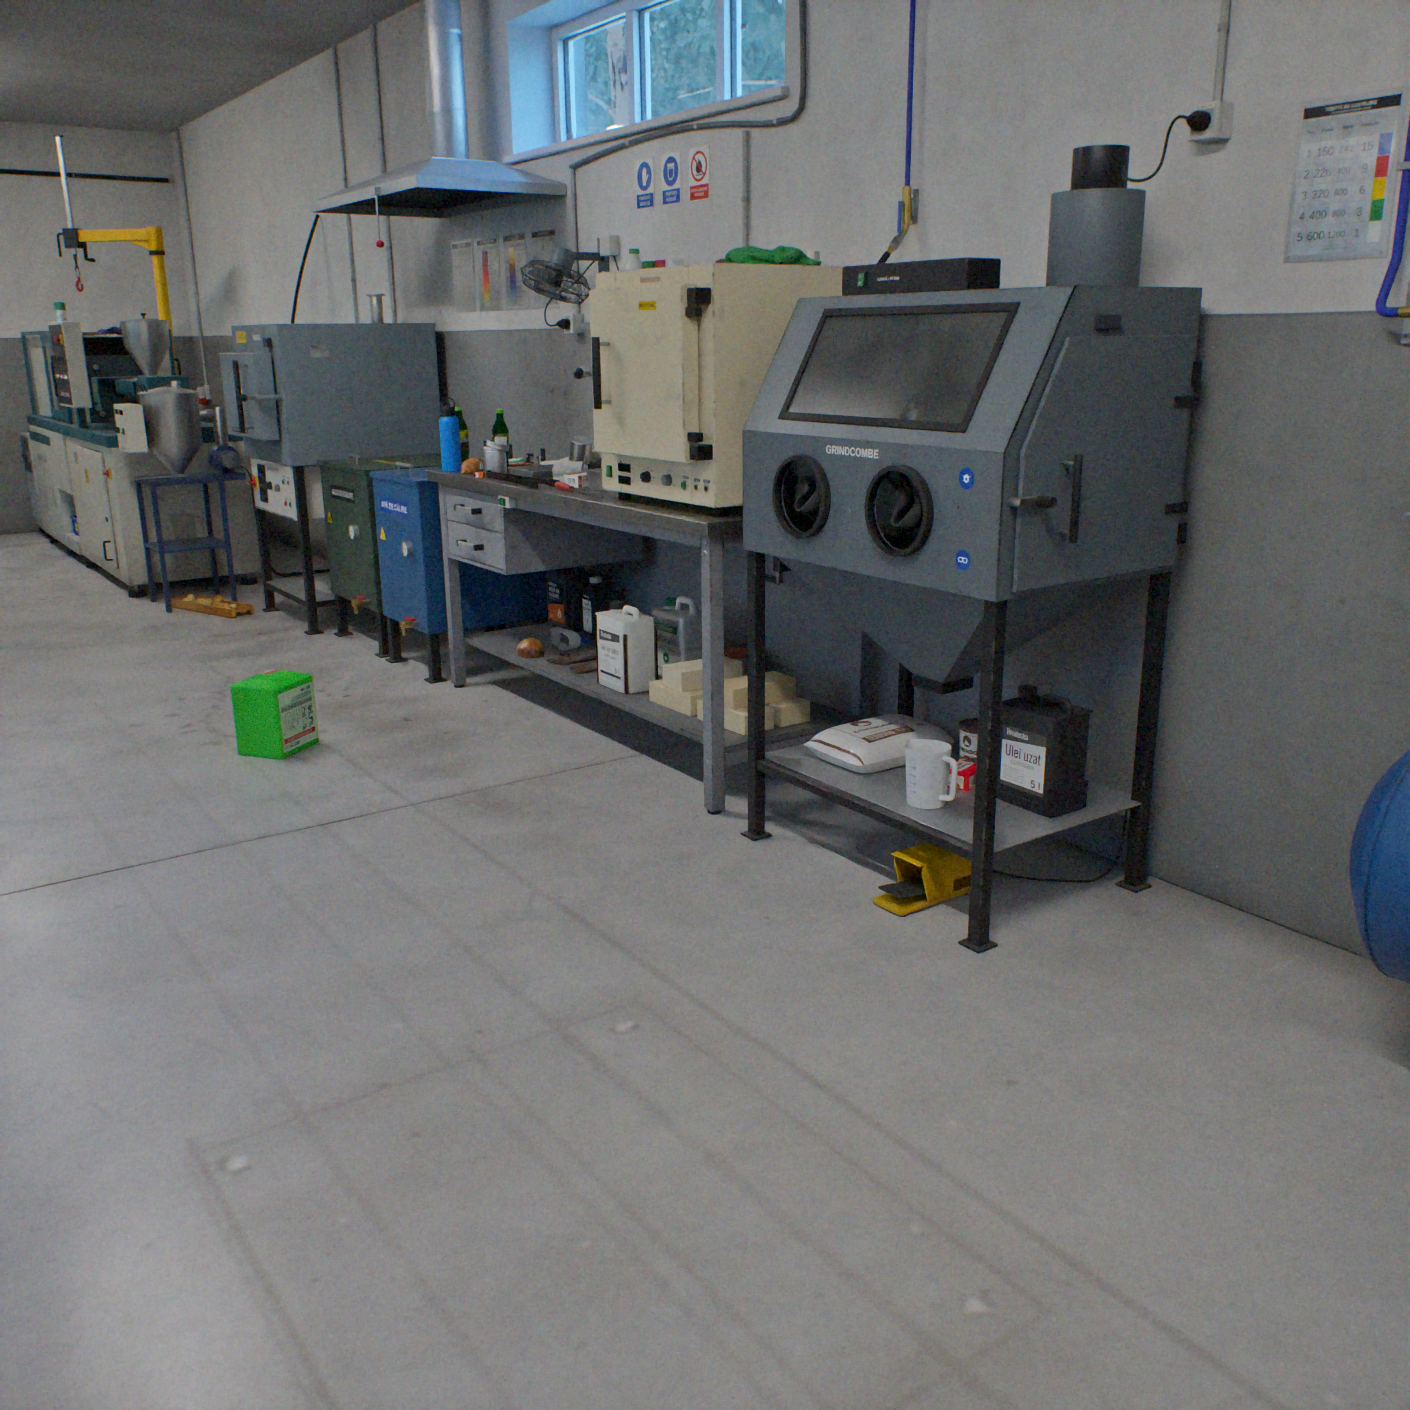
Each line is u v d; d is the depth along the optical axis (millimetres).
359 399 5956
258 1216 2044
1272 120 2698
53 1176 2147
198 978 2809
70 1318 1835
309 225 7378
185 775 4123
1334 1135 2221
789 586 4299
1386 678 2698
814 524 3074
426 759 4255
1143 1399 1676
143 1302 1864
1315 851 2896
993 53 3255
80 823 3721
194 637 6042
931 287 2940
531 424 5591
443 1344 1780
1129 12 2926
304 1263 1939
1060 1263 1922
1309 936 2949
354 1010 2668
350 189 5354
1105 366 2675
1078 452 2686
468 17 5446
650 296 3478
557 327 5269
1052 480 2659
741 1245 1967
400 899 3194
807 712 3924
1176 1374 1716
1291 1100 2323
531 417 5580
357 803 3858
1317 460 2741
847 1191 2089
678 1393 1693
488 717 4719
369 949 2934
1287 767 2918
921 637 3101
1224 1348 1759
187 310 9721
